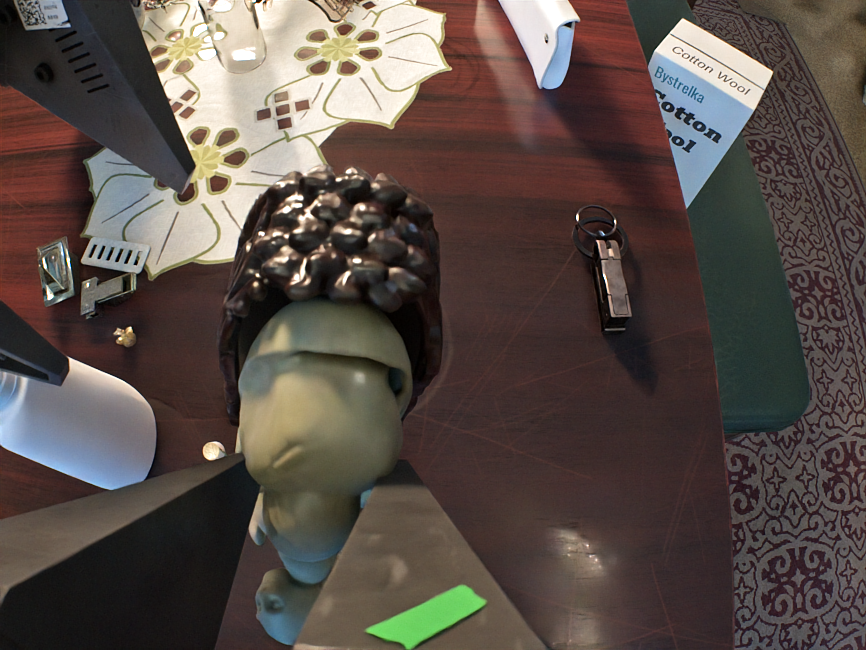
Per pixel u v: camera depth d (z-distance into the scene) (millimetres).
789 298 503
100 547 65
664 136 354
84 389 200
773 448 834
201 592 96
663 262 310
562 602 232
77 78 128
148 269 305
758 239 530
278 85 371
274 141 347
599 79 378
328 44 390
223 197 327
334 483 107
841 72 1303
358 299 109
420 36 394
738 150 585
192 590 92
